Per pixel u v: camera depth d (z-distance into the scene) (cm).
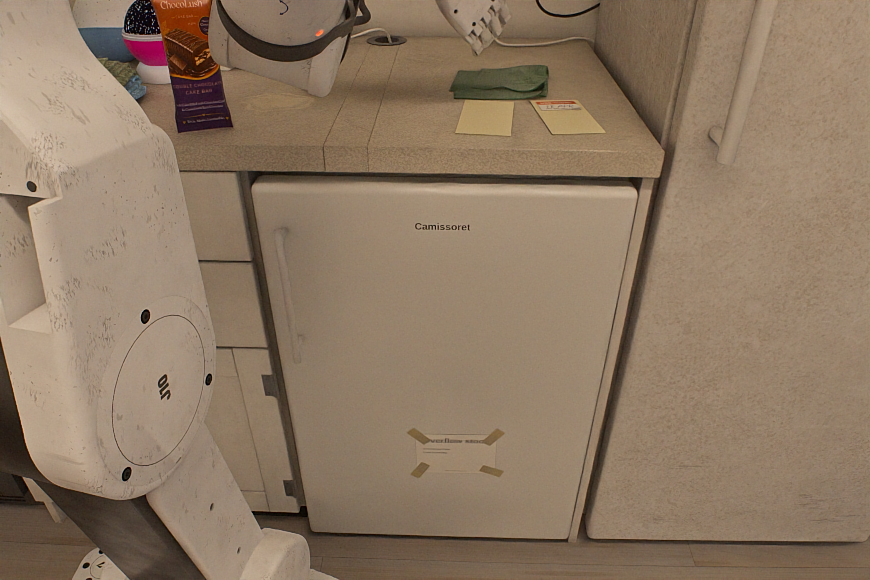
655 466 119.5
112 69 100.5
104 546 61.5
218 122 91.1
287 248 95.0
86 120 35.5
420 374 108.3
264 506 130.5
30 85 33.7
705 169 85.7
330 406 113.3
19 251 35.4
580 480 125.7
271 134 89.7
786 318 99.2
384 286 98.3
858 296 96.5
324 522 132.5
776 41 76.0
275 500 129.3
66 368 35.7
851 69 77.5
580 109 98.3
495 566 132.6
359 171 87.9
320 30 42.1
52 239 33.1
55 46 36.4
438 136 89.0
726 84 79.2
